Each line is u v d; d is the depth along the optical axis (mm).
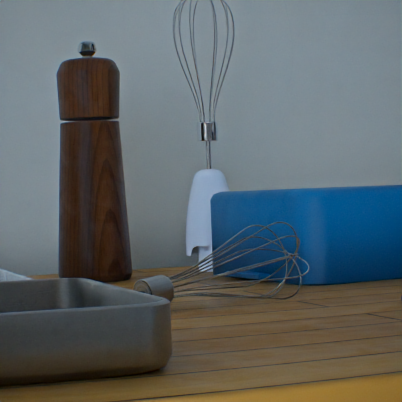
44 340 395
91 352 401
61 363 397
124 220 859
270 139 1048
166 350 415
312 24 1062
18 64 970
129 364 406
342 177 1072
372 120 1083
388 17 1089
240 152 1038
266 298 680
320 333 509
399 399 391
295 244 762
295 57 1056
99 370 403
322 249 752
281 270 780
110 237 847
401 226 777
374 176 1083
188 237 914
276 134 1050
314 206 752
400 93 1093
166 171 1015
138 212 1006
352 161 1076
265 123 1046
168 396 367
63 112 854
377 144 1084
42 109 978
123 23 1001
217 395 370
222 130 1032
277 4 1050
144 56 1008
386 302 627
